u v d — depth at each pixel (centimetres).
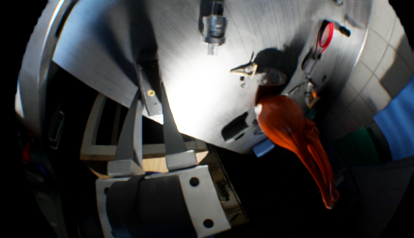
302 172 153.3
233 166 269.9
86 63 7.7
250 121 36.7
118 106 71.1
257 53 18.1
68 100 28.7
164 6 8.4
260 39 16.1
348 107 38.9
